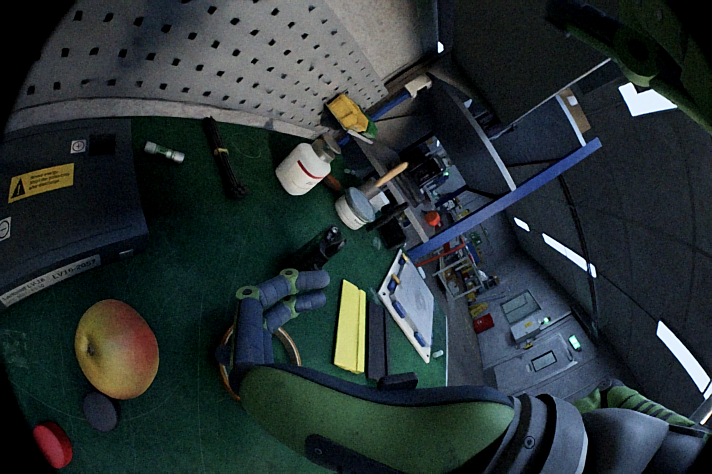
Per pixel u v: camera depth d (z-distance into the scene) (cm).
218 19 11.3
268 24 16.5
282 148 40.2
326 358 24.5
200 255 17.4
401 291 48.1
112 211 8.5
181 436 7.8
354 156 114.7
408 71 52.6
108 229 7.9
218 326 15.9
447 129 98.9
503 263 831.9
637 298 142.8
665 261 81.2
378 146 96.7
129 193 10.1
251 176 28.9
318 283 15.9
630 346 163.9
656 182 71.9
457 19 27.8
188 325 13.5
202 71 16.9
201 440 8.9
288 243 29.5
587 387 216.2
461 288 729.5
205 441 9.0
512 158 123.2
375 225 53.7
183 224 16.8
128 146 10.3
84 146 5.7
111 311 5.8
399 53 44.0
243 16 13.1
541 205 403.8
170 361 10.6
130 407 5.9
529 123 75.5
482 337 559.0
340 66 34.1
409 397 6.1
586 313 346.8
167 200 15.9
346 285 34.6
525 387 326.2
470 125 61.3
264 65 23.6
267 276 23.7
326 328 27.3
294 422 5.4
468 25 26.9
